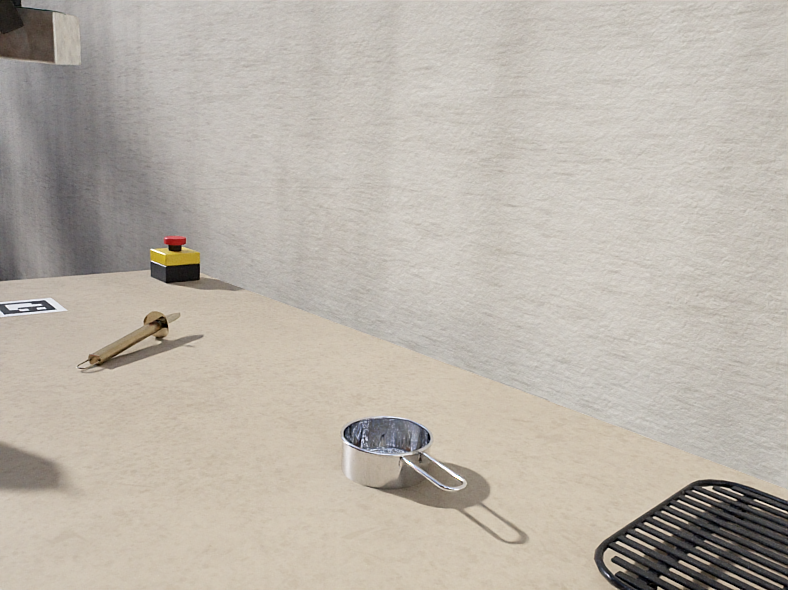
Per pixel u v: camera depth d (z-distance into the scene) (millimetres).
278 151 1325
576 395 870
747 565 448
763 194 684
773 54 666
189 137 1597
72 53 569
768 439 703
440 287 1032
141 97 1776
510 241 925
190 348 875
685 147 737
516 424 694
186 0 1543
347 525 491
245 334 952
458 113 972
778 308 684
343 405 716
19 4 584
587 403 859
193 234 1630
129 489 522
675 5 731
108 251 2061
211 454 587
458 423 687
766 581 432
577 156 836
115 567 429
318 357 871
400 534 484
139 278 1273
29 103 2514
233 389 742
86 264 2220
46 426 623
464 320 1002
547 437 667
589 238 834
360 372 823
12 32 525
